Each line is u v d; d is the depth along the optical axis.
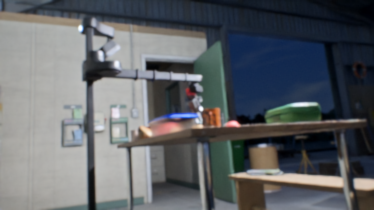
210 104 3.860
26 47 3.537
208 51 3.908
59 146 3.471
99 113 3.598
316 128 0.974
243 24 8.831
